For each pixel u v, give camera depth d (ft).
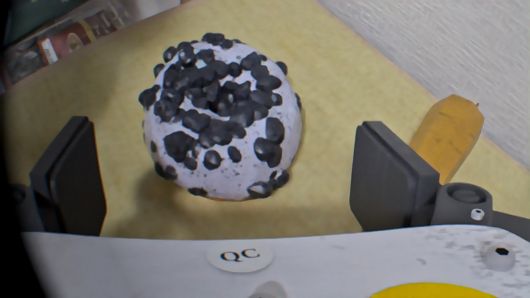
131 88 0.509
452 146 0.676
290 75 0.727
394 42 0.957
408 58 0.959
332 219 0.569
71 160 0.199
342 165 0.649
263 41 0.749
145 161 0.454
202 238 0.437
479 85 0.912
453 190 0.315
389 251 0.176
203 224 0.451
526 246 0.201
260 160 0.470
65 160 0.186
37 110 0.361
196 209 0.459
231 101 0.531
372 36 0.976
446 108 0.731
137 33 0.581
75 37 0.971
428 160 0.636
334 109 0.726
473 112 0.749
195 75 0.477
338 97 0.753
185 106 0.451
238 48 0.560
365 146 0.381
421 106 0.856
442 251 0.183
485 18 0.841
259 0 0.828
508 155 0.899
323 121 0.693
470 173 0.787
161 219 0.417
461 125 0.710
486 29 0.850
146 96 0.437
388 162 0.335
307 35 0.830
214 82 0.508
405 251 0.178
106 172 0.401
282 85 0.560
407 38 0.938
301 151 0.625
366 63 0.865
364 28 0.976
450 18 0.873
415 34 0.925
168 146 0.395
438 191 0.337
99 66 0.489
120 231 0.366
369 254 0.170
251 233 0.484
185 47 0.532
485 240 0.201
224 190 0.451
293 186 0.573
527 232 0.292
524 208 0.791
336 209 0.585
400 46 0.955
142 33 0.588
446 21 0.880
